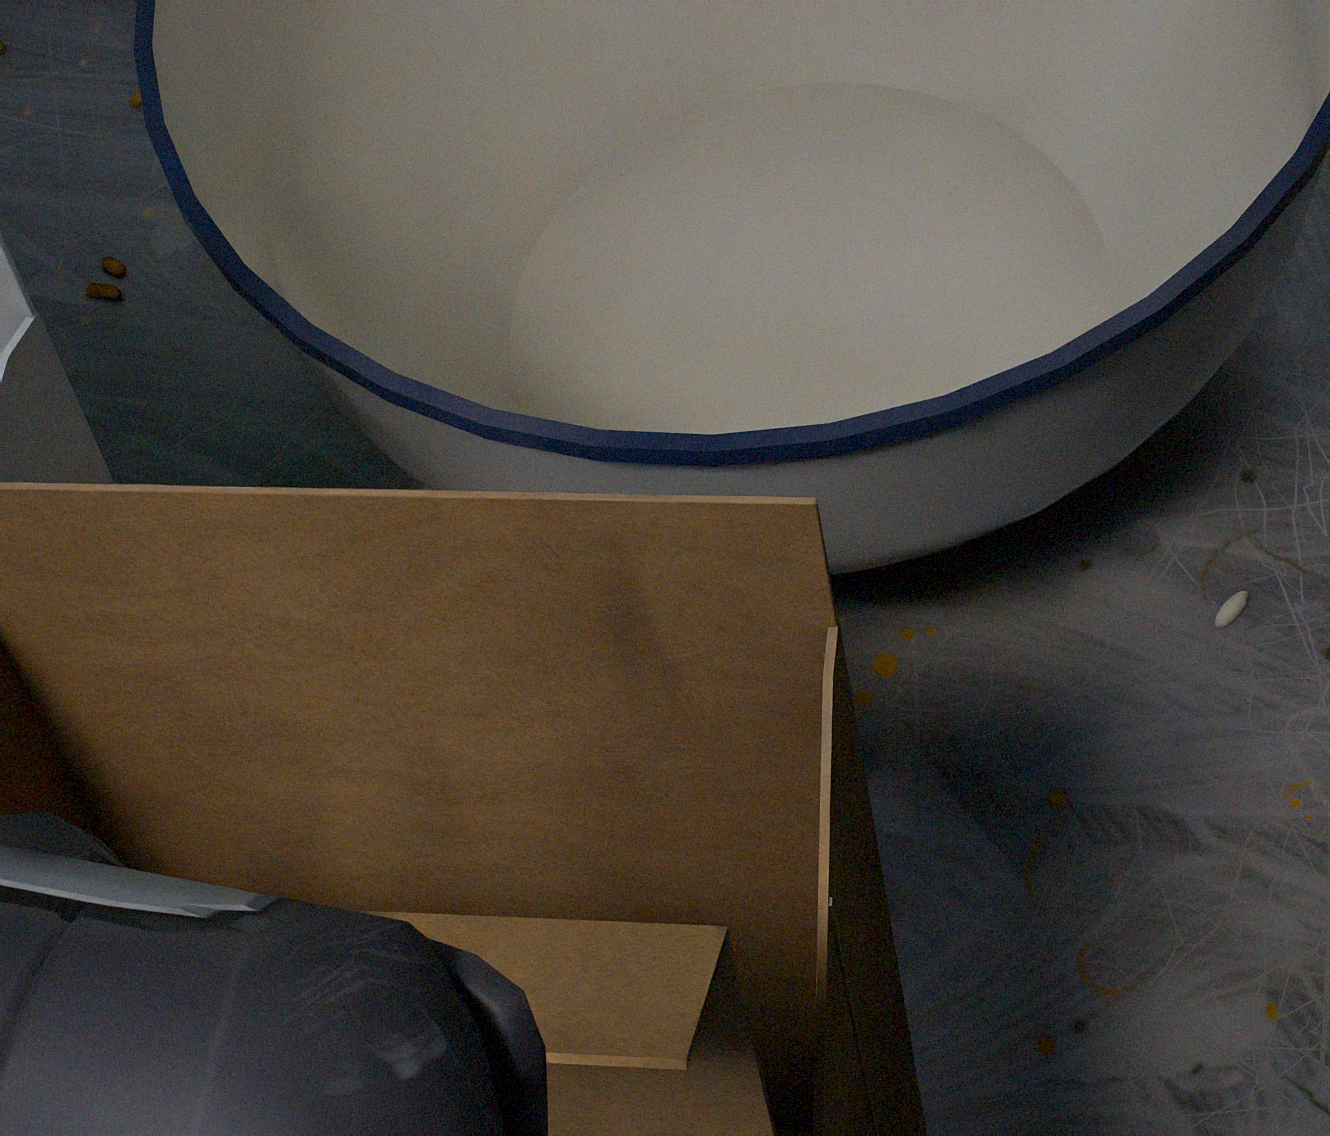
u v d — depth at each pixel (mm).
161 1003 154
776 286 653
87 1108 152
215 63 605
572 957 387
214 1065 152
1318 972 569
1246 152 611
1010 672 607
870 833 483
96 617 466
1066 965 577
